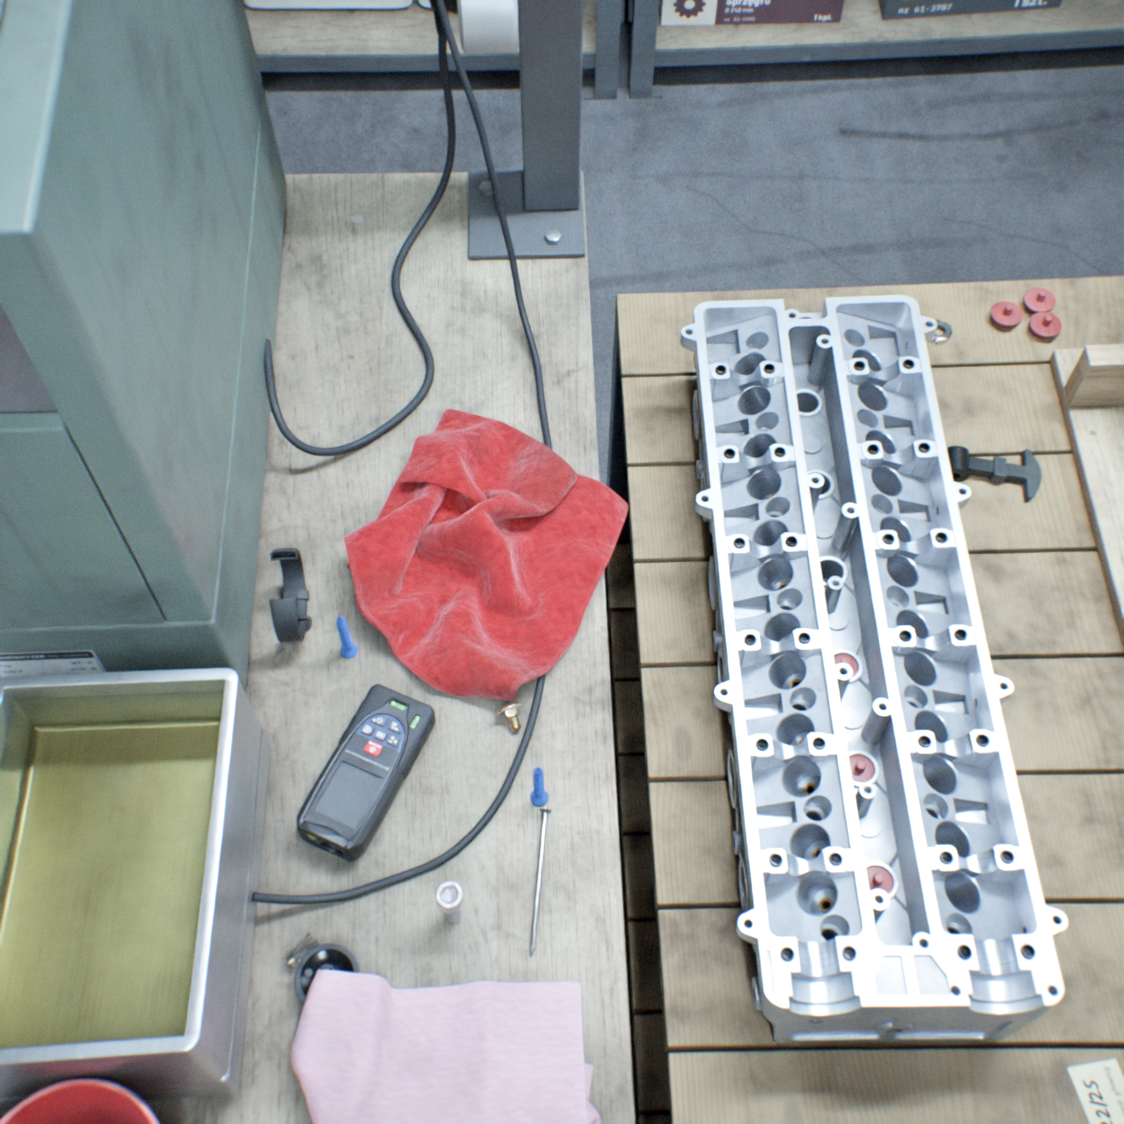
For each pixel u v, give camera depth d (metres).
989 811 1.177
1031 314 1.541
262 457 1.145
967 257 2.444
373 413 1.205
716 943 1.205
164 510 0.845
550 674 1.084
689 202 2.506
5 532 0.854
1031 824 1.259
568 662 1.090
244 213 1.110
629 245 2.457
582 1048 0.946
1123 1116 1.145
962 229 2.475
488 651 1.066
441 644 1.072
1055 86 2.641
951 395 1.488
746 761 1.157
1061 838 1.253
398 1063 0.939
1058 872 1.239
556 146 1.245
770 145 2.573
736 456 1.305
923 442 1.310
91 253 0.725
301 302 1.264
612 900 0.999
